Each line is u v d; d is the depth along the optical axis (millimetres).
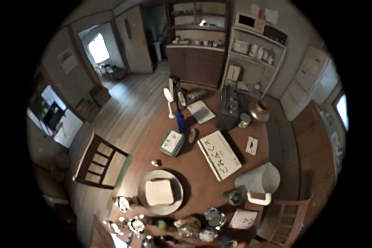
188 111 599
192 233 177
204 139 450
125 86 2168
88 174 879
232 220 242
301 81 793
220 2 616
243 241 141
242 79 1778
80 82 1128
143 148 468
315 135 533
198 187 356
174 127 536
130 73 2606
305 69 603
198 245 181
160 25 2317
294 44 526
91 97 1573
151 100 1722
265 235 335
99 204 646
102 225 440
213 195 330
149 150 462
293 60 778
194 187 357
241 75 1713
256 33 680
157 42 2162
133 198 312
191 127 532
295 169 773
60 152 785
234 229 213
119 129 1374
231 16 797
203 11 863
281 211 242
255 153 410
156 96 1781
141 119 1471
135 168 405
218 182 362
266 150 420
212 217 258
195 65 1536
